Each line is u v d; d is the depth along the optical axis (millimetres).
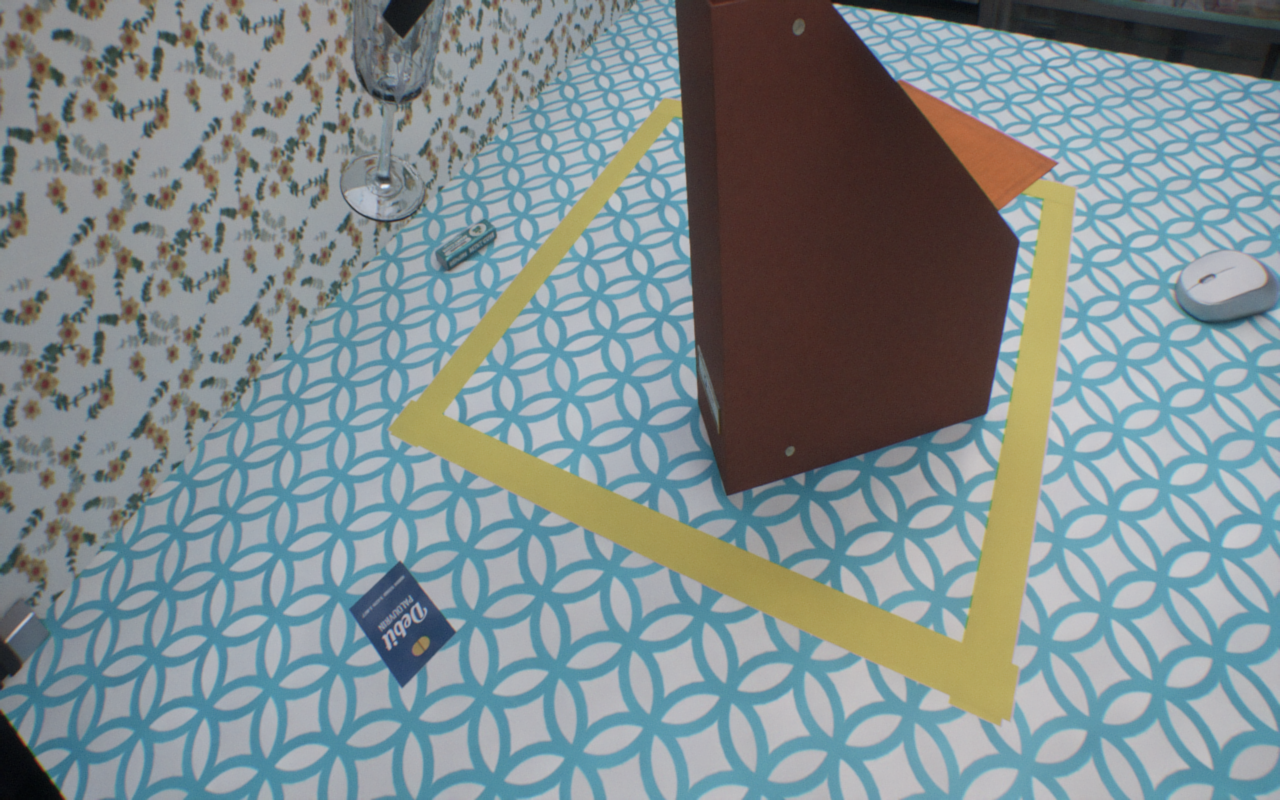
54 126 578
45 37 558
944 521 590
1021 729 476
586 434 702
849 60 464
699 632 559
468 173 1042
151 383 702
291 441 746
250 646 596
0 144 545
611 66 1205
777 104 470
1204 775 436
